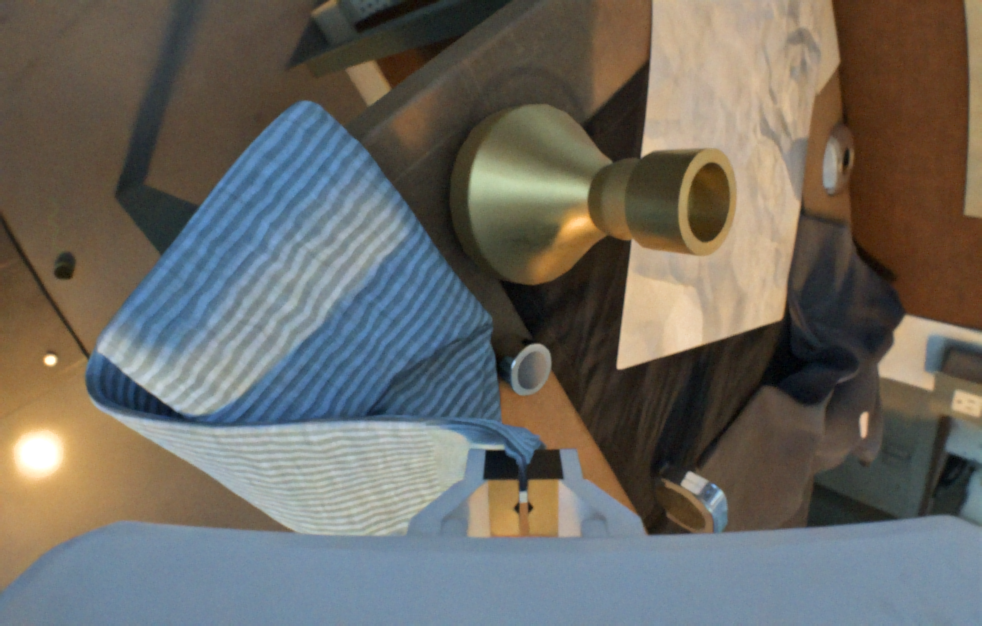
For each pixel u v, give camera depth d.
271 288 0.155
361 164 0.161
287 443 0.157
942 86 0.366
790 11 0.327
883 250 0.510
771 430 0.429
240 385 0.155
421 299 0.177
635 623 0.081
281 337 0.157
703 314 0.332
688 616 0.082
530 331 0.238
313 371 0.164
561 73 0.217
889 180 0.455
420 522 0.119
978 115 0.356
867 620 0.076
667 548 0.097
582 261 0.249
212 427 0.154
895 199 0.463
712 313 0.339
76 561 0.094
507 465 0.142
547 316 0.242
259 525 1.144
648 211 0.144
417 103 0.180
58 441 0.860
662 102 0.258
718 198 0.153
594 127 0.234
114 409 0.162
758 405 0.415
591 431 0.285
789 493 0.436
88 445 0.894
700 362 0.345
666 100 0.260
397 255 0.169
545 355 0.226
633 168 0.156
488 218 0.180
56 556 0.093
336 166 0.157
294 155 0.152
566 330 0.253
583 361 0.267
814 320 0.456
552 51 0.211
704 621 0.080
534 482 0.136
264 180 0.151
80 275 0.834
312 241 0.158
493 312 0.223
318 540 0.104
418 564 0.096
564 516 0.135
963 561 0.084
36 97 0.735
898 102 0.401
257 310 0.153
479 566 0.095
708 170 0.149
